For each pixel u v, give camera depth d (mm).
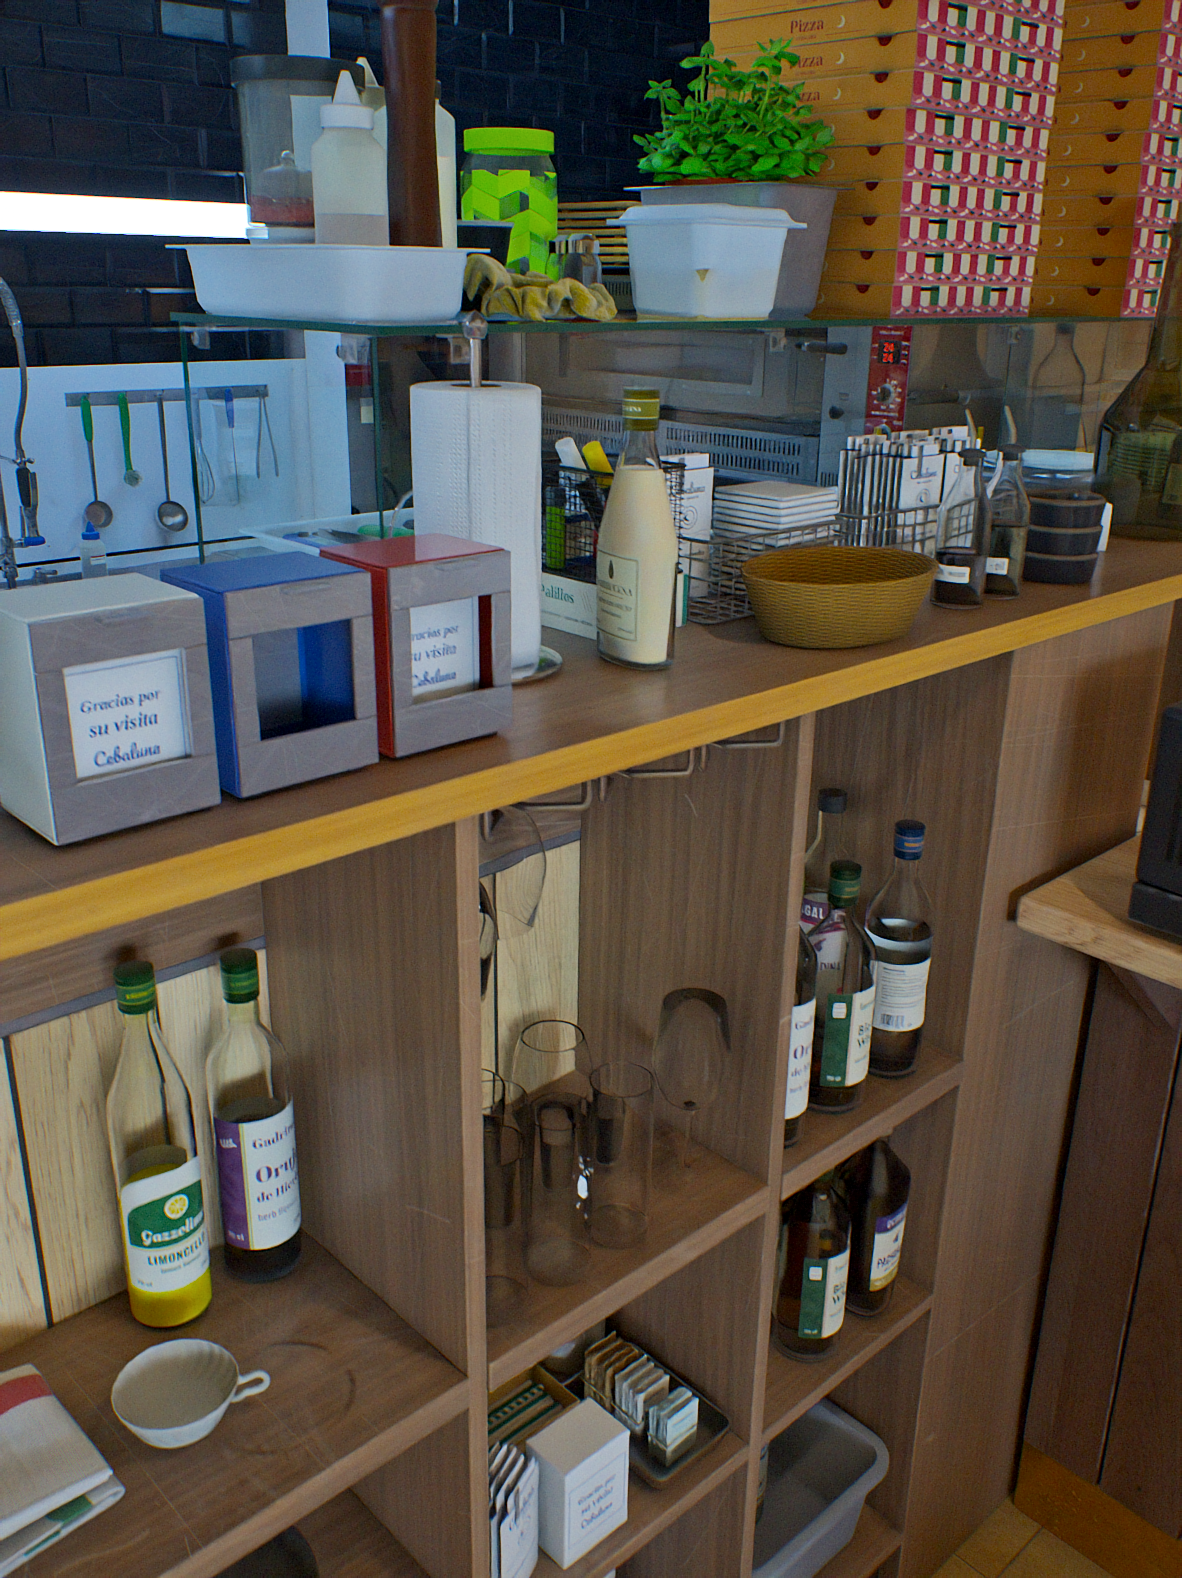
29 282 3481
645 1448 1484
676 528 1405
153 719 835
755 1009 1329
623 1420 1495
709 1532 1585
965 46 1684
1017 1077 1718
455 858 965
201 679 838
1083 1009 1804
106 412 3699
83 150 3485
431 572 936
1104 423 1860
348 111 1195
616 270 4537
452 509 1110
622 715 1079
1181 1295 1780
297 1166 1275
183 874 809
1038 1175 1850
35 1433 1032
